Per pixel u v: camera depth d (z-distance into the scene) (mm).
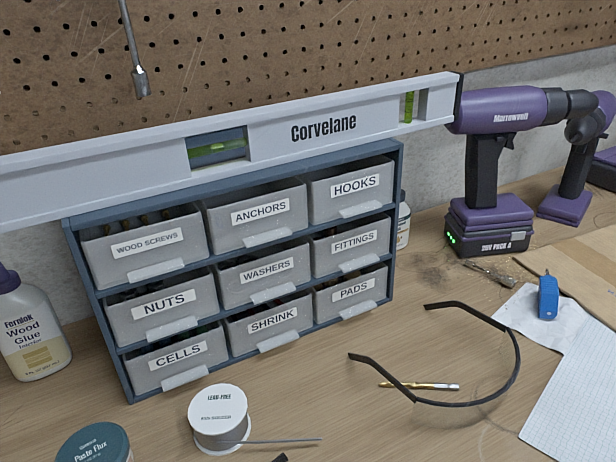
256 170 454
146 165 402
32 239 541
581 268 655
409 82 502
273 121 442
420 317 589
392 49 618
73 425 474
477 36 674
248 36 523
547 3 708
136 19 464
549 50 757
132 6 457
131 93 494
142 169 402
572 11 740
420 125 530
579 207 764
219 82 532
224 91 539
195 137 543
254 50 533
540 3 701
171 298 455
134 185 405
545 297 563
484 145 617
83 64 461
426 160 778
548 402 472
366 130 500
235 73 535
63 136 482
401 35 615
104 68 471
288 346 555
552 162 947
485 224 669
